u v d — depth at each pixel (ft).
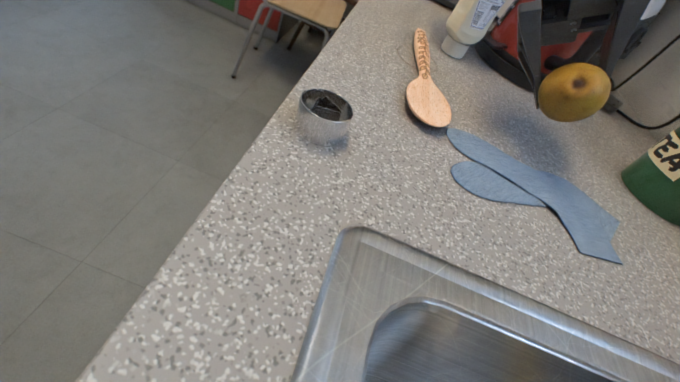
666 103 2.260
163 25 6.583
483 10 1.757
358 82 1.376
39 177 3.833
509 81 1.995
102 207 3.849
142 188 4.170
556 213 1.241
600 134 1.933
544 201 1.238
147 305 0.602
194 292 0.643
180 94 5.481
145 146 4.591
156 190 4.217
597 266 1.116
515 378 0.923
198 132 5.077
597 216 1.311
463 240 0.982
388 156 1.122
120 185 4.098
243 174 0.869
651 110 2.347
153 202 4.098
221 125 5.334
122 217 3.851
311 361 0.620
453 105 1.533
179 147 4.774
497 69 2.007
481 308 0.834
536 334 0.839
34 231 3.456
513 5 1.976
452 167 1.197
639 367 0.882
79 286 3.272
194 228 0.728
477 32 1.850
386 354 0.982
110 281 3.388
